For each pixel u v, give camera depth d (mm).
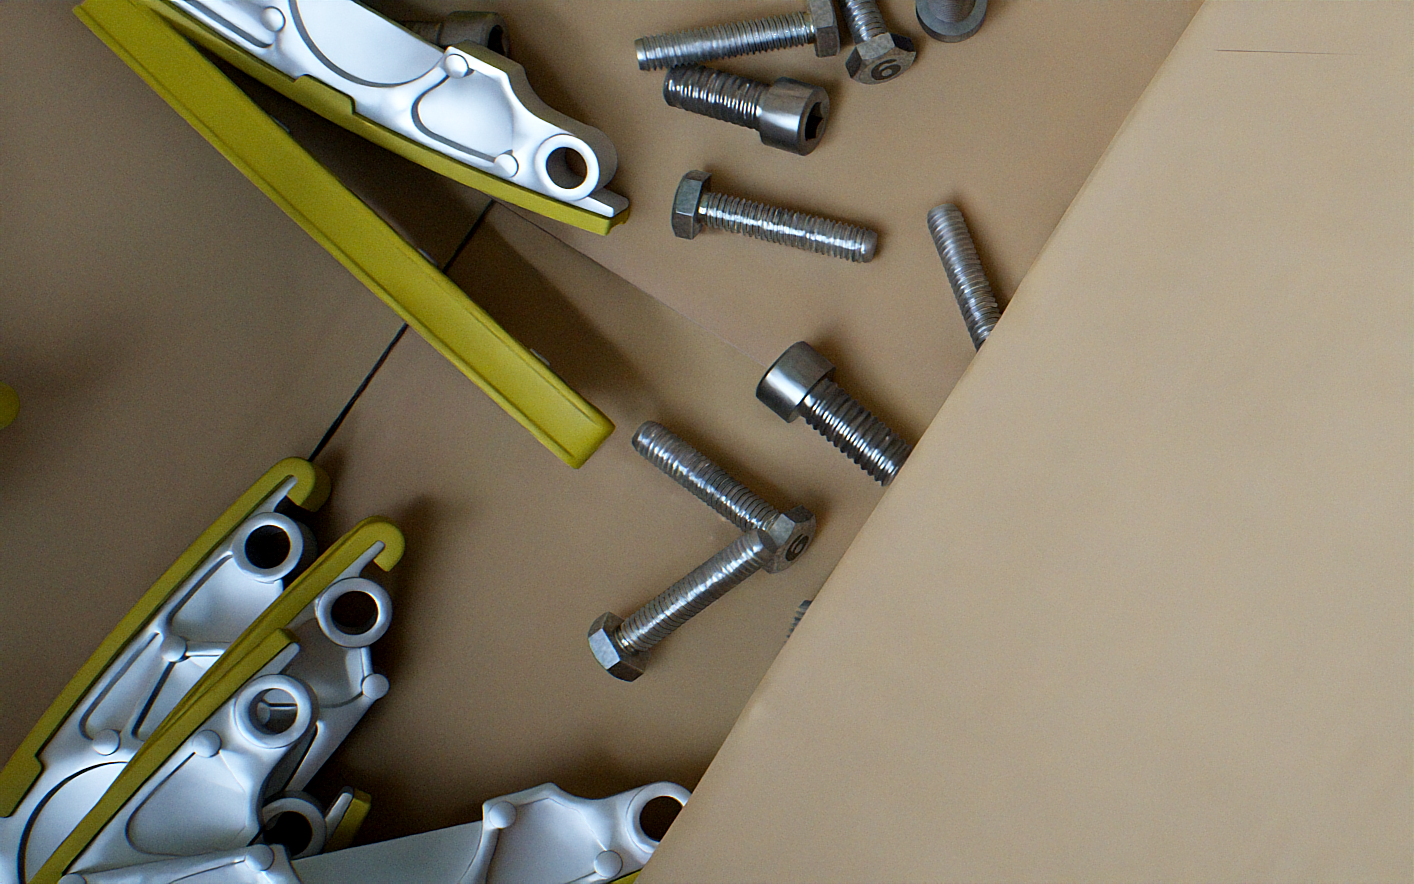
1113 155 253
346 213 397
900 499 245
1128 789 186
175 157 424
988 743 205
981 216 419
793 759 229
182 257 420
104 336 417
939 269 417
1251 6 251
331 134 425
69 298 418
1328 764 170
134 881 368
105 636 406
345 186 398
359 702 395
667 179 420
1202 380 214
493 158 413
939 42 426
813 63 425
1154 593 199
